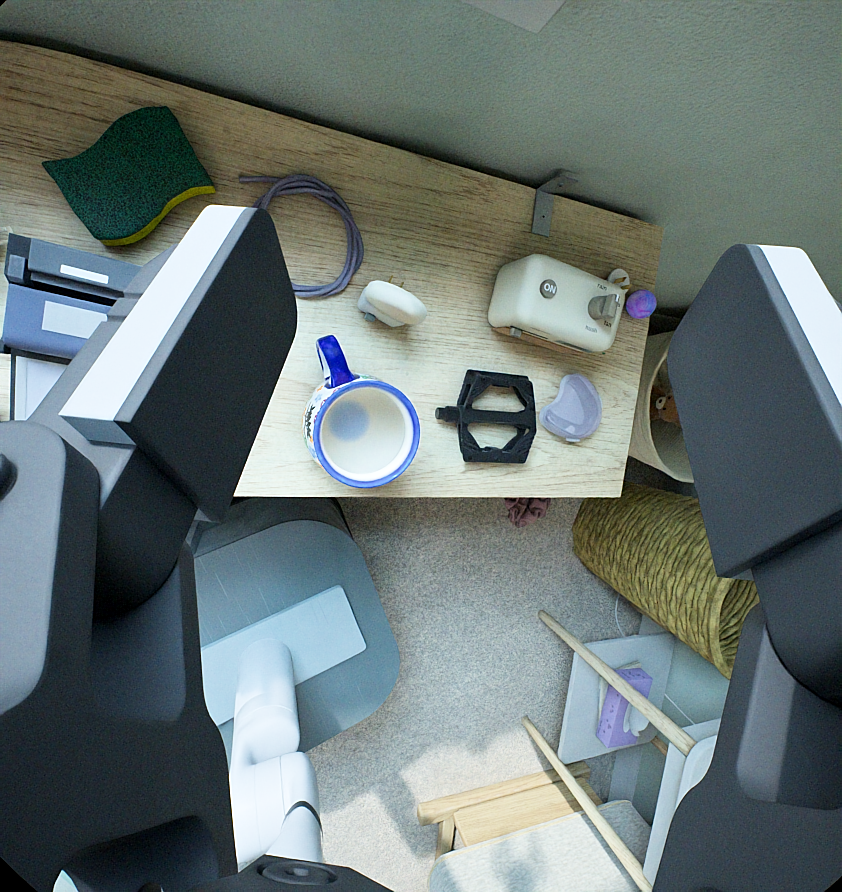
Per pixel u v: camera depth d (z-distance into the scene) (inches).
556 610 57.00
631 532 46.95
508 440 22.09
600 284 18.63
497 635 54.35
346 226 17.73
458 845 57.67
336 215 17.69
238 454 2.33
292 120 16.62
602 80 13.83
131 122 14.16
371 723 50.16
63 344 12.11
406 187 18.46
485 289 20.40
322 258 17.77
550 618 54.17
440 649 51.79
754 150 16.67
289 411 18.26
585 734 52.07
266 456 18.23
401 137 18.51
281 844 16.73
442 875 43.11
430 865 56.56
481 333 20.68
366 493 19.97
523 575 54.25
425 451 20.64
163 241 15.82
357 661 35.12
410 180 18.47
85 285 12.45
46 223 14.60
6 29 13.81
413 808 54.15
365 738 50.20
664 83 13.66
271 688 27.06
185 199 15.75
